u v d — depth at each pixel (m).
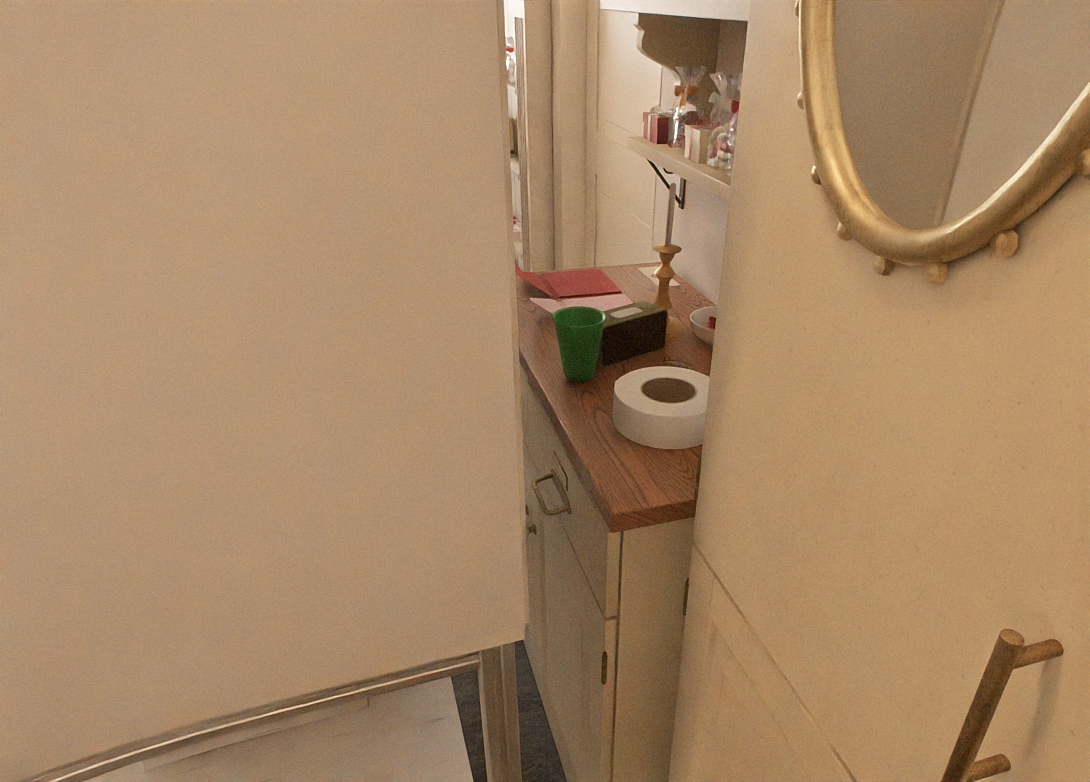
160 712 0.690
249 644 0.688
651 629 1.015
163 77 0.463
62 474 0.556
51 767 0.685
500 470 0.692
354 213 0.538
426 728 1.382
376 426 0.626
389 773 1.300
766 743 0.784
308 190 0.520
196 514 0.607
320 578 0.680
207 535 0.620
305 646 0.711
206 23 0.458
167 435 0.568
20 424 0.531
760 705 0.796
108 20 0.446
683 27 1.339
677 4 1.095
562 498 1.115
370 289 0.568
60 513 0.570
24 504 0.559
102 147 0.470
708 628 0.891
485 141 0.545
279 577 0.664
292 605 0.683
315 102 0.495
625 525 0.892
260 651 0.696
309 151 0.508
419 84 0.512
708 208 1.508
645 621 1.003
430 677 0.811
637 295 1.532
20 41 0.442
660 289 1.317
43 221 0.479
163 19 0.452
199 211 0.503
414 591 0.726
